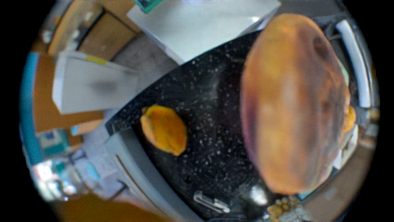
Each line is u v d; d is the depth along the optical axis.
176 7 0.293
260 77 0.067
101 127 1.303
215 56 0.175
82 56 0.371
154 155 0.212
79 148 1.490
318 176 0.058
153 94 0.197
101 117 1.215
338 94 0.061
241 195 0.196
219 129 0.187
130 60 1.108
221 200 0.205
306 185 0.054
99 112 1.206
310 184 0.054
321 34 0.053
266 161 0.063
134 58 1.098
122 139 0.160
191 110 0.190
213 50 0.174
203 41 0.299
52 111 0.450
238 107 0.179
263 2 0.242
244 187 0.193
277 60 0.054
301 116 0.051
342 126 0.061
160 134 0.139
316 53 0.066
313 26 0.051
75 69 0.355
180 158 0.204
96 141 1.377
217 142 0.190
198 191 0.206
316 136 0.055
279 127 0.054
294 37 0.050
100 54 0.842
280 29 0.053
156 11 0.304
